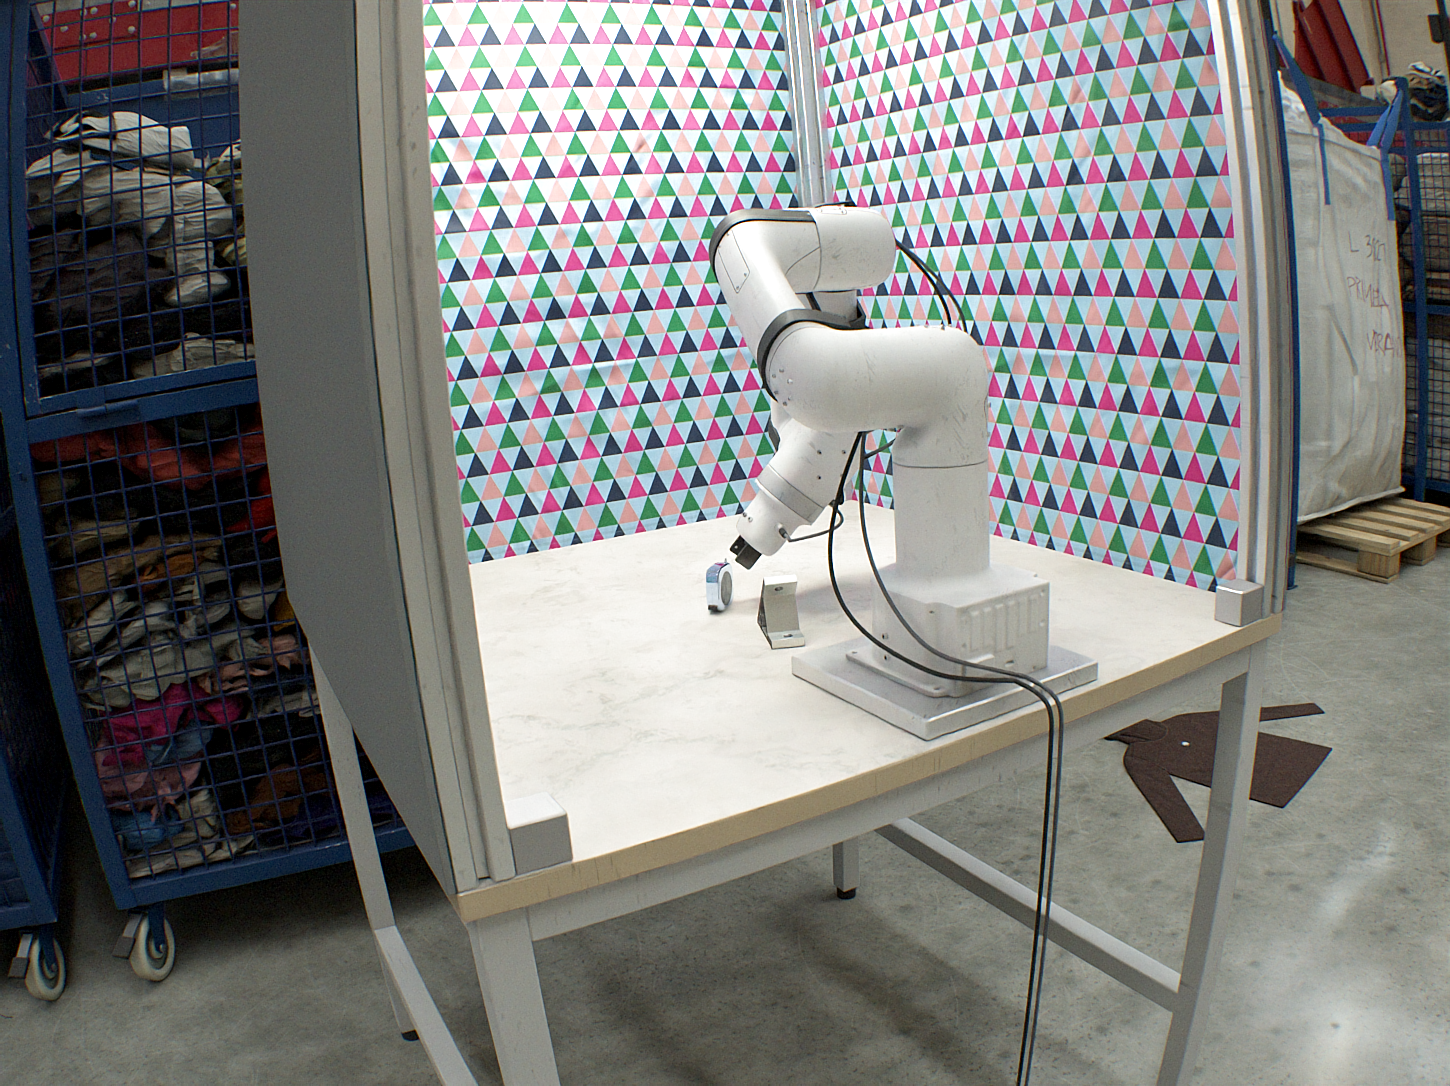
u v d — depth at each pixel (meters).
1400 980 1.309
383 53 0.534
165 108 2.355
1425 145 5.627
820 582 1.256
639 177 1.478
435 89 1.320
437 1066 1.143
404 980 1.319
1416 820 1.751
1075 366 1.219
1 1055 1.341
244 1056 1.435
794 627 1.066
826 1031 1.483
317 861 1.728
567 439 1.502
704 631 1.113
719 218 1.546
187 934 1.778
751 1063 1.425
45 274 1.390
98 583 1.518
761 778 0.772
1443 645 2.593
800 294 1.068
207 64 2.617
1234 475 1.036
